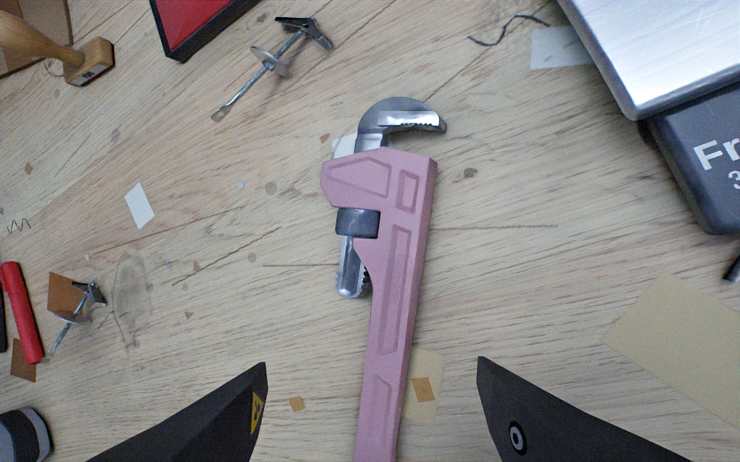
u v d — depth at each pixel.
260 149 0.308
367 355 0.244
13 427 0.424
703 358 0.188
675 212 0.194
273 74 0.303
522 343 0.226
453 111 0.243
